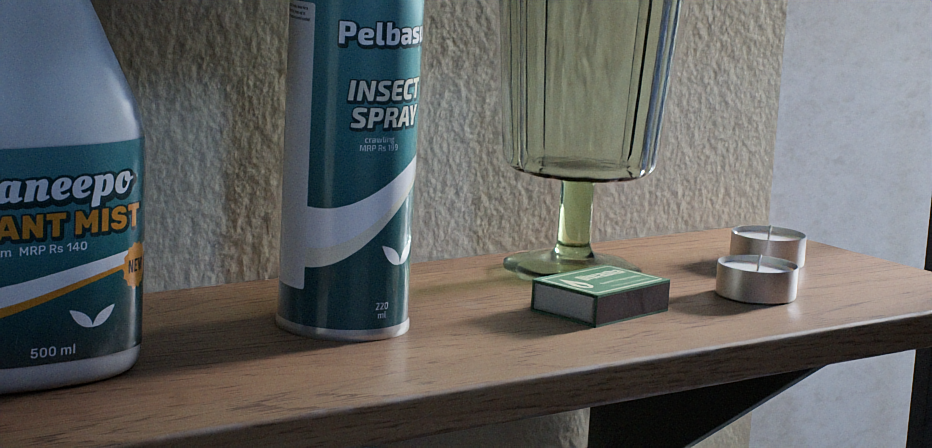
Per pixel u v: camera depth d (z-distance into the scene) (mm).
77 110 734
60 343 745
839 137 1183
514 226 1039
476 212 1022
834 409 1227
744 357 883
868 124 1197
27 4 721
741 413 1007
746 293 951
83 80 737
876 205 1215
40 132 725
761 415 1187
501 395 799
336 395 766
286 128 845
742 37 1116
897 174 1222
